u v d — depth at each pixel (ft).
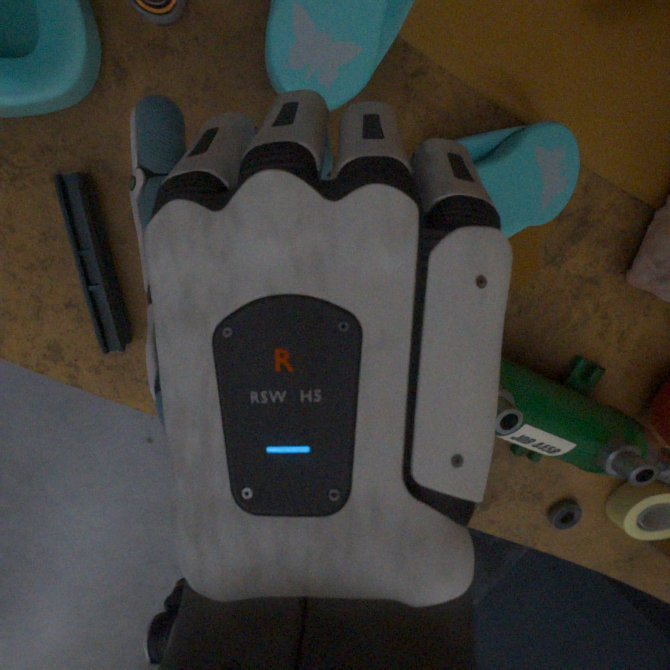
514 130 0.723
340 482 0.241
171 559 4.955
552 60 0.747
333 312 0.252
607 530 1.305
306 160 0.269
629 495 1.197
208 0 0.652
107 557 4.827
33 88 0.618
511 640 3.797
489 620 4.060
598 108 0.790
